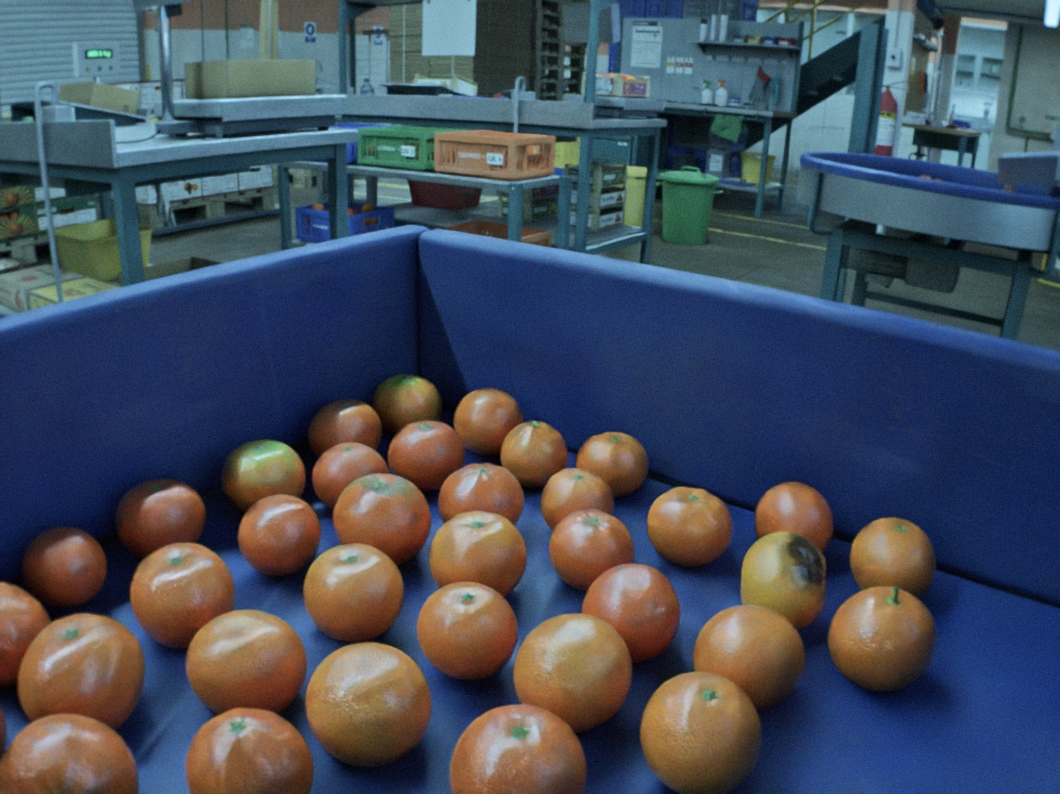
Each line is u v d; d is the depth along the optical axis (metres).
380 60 11.006
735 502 0.615
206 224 4.929
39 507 0.469
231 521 0.554
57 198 4.038
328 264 0.638
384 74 11.152
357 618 0.417
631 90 3.482
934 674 0.427
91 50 3.959
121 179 1.595
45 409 0.459
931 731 0.384
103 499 0.510
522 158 3.005
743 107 5.996
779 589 0.436
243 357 0.588
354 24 10.316
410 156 3.230
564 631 0.378
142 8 1.709
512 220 2.972
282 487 0.542
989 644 0.451
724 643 0.389
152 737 0.360
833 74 6.966
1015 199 1.985
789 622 0.404
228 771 0.295
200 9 8.380
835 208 2.323
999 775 0.352
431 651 0.401
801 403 0.556
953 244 2.367
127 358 0.503
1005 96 6.864
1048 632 0.459
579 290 0.633
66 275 2.350
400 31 7.477
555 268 0.640
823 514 0.512
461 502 0.523
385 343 0.722
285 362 0.626
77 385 0.475
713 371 0.589
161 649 0.421
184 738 0.362
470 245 0.684
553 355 0.668
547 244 3.306
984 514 0.502
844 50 6.833
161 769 0.342
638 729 0.389
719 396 0.592
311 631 0.448
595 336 0.638
